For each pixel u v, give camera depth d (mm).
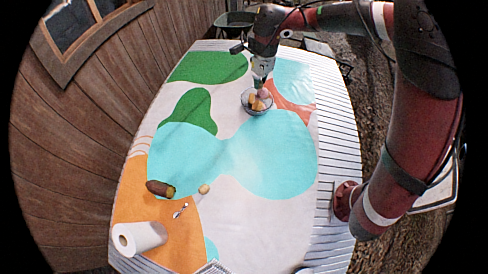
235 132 688
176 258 430
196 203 550
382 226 118
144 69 836
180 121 727
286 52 990
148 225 411
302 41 2210
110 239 428
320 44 2067
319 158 616
